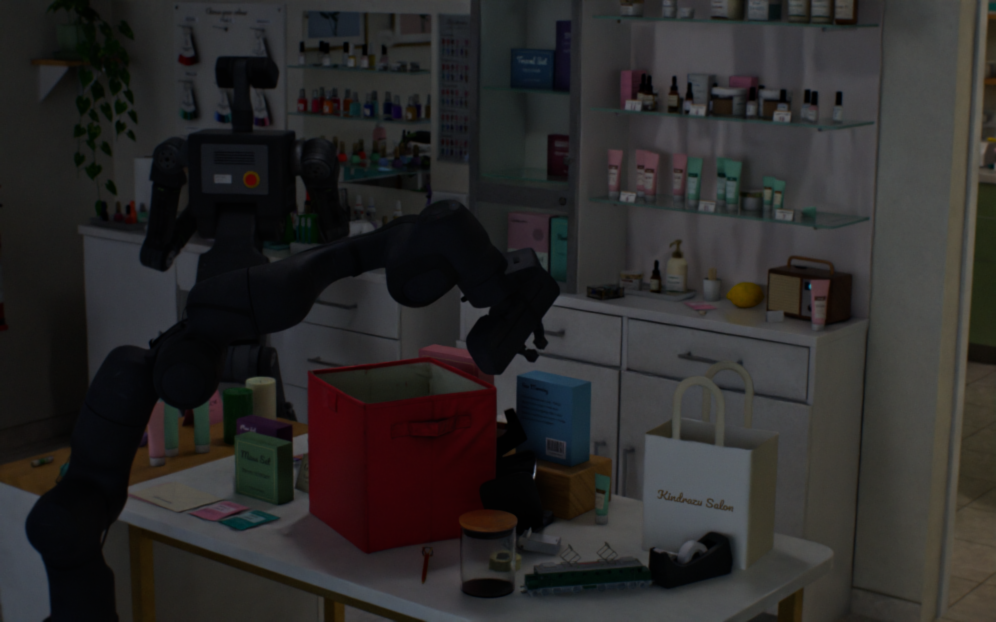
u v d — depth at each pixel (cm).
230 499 327.8
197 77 602.6
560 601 277.0
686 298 475.5
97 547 268.3
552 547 298.9
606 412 471.4
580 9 464.1
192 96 605.7
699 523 295.2
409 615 276.9
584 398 322.1
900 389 450.0
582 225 478.0
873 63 439.5
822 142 452.4
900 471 453.5
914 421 448.7
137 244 569.1
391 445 295.6
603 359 471.6
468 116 528.9
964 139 436.3
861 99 443.2
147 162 589.3
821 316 434.3
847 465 454.1
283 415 478.9
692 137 477.8
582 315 473.9
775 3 454.9
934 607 463.1
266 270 261.8
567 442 321.4
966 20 427.9
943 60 428.5
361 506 297.1
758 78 461.7
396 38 542.5
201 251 545.8
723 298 477.3
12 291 611.8
